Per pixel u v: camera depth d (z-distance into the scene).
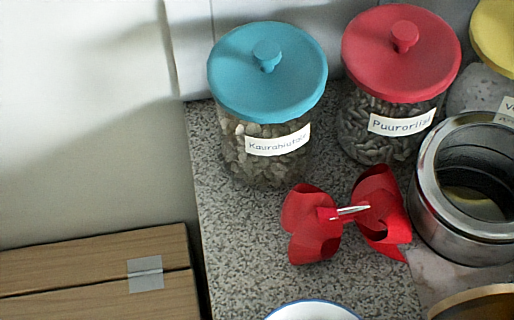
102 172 0.825
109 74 0.681
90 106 0.717
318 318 0.586
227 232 0.655
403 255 0.643
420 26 0.613
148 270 0.916
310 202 0.632
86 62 0.661
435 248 0.637
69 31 0.623
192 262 1.001
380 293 0.626
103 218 0.918
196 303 0.900
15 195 0.835
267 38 0.607
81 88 0.691
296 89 0.581
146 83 0.702
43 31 0.618
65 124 0.736
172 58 0.677
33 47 0.632
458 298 0.544
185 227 0.955
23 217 0.881
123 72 0.682
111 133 0.763
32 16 0.601
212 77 0.585
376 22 0.615
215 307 0.620
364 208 0.615
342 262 0.640
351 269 0.637
